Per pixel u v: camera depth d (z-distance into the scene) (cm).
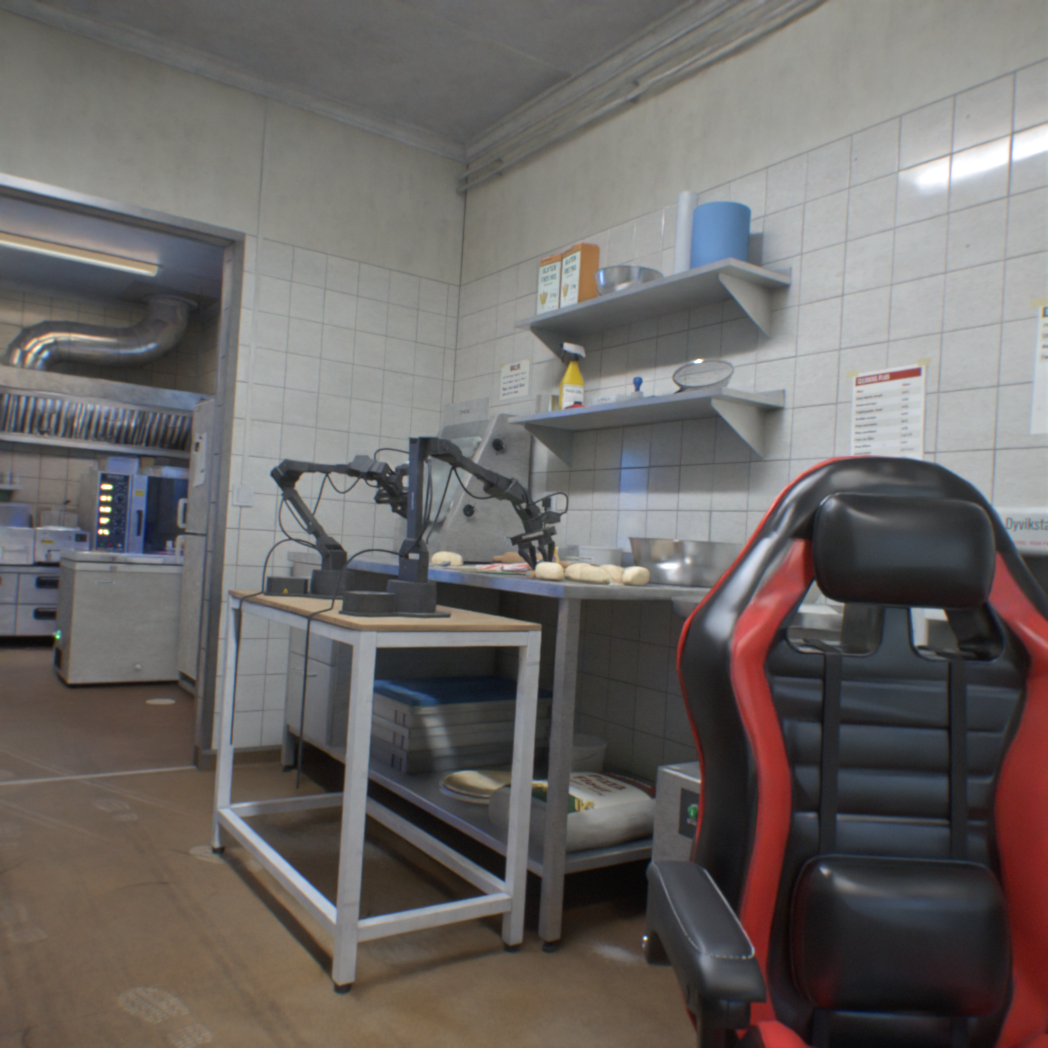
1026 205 212.7
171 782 349.3
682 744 293.7
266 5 322.4
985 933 106.6
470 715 317.9
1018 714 115.7
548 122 378.3
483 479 242.9
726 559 257.1
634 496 319.7
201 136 362.6
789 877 113.0
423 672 358.1
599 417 311.9
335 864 273.7
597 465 337.6
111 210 344.1
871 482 118.4
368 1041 179.3
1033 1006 112.7
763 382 274.7
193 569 531.9
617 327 332.9
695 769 222.5
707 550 252.9
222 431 369.9
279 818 313.9
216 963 207.3
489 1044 180.8
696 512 294.5
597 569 232.7
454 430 393.5
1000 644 117.5
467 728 316.1
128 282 710.8
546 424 338.4
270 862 235.6
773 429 270.5
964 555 112.7
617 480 327.7
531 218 384.5
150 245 611.7
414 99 384.9
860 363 247.2
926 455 229.7
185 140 359.2
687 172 308.0
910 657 116.5
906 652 116.5
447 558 309.3
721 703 112.1
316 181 389.8
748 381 279.6
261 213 375.2
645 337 319.9
